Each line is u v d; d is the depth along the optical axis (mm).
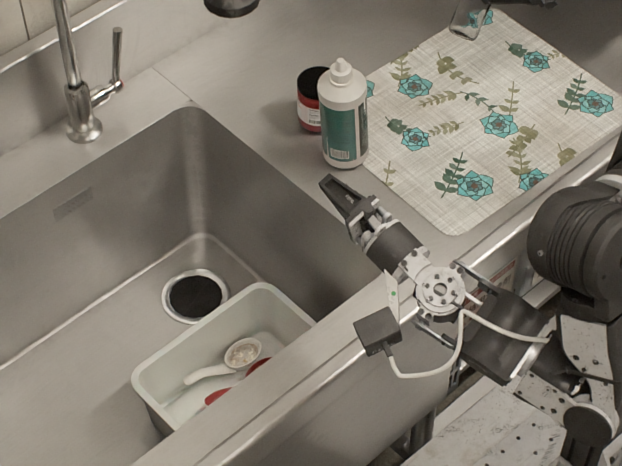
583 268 1273
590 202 1296
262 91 1993
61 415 1976
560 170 1889
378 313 1451
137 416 1975
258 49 2052
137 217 2060
